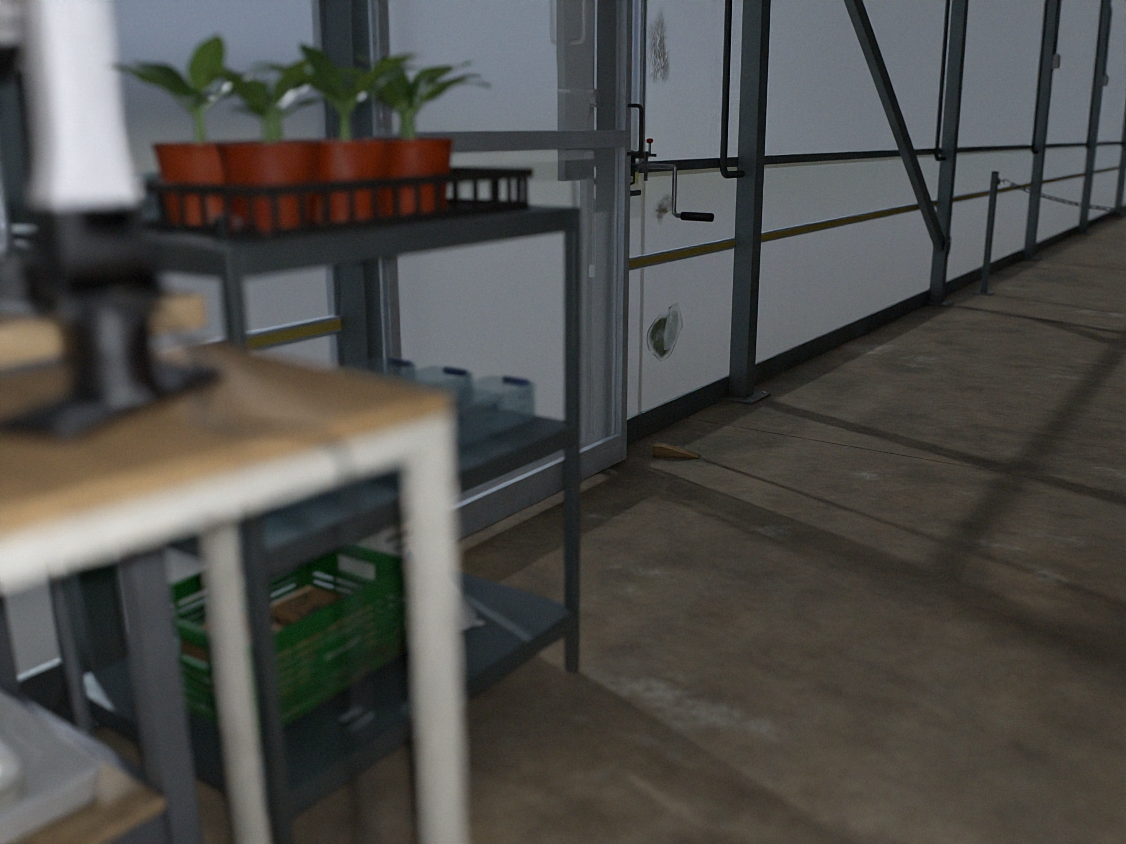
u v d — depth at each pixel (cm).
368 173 150.7
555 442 191.5
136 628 125.1
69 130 72.7
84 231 74.7
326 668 170.7
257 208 139.0
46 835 122.7
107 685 177.5
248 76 149.3
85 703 166.5
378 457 77.5
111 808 128.1
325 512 151.9
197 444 69.3
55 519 59.1
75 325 75.0
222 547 106.6
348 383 85.6
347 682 175.7
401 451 79.2
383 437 77.6
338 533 148.8
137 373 77.0
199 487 66.4
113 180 75.3
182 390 81.6
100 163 74.5
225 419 75.2
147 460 65.9
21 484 61.4
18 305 109.2
